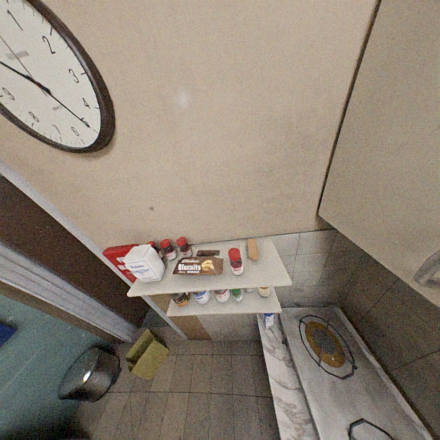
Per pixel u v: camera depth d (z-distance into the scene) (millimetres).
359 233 327
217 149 382
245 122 345
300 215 497
